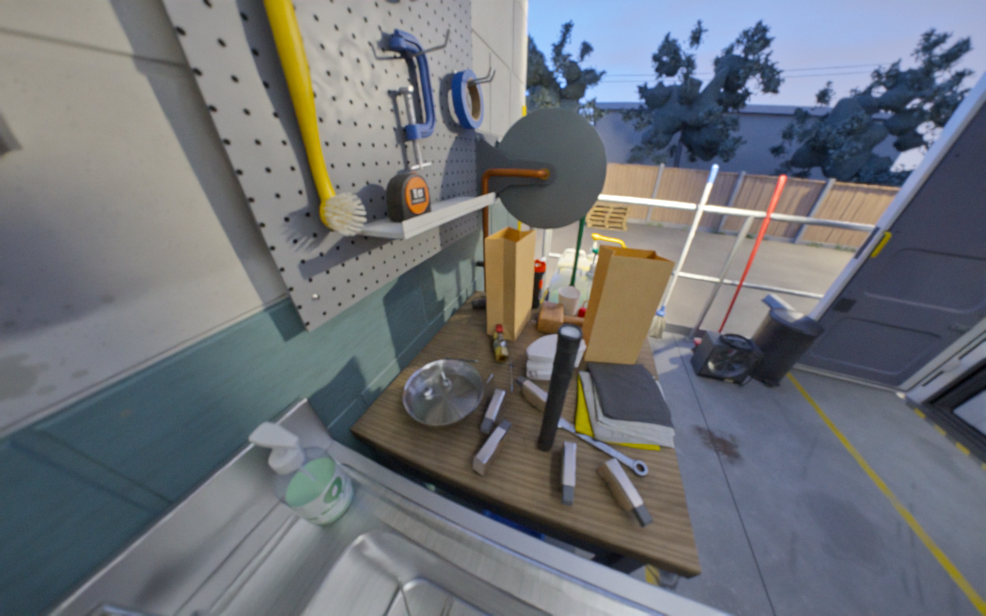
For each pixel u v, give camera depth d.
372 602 0.302
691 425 1.264
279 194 0.233
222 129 0.181
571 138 0.601
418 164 0.403
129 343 0.167
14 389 0.123
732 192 6.757
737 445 1.150
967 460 0.993
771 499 0.933
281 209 0.238
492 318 0.616
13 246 0.117
